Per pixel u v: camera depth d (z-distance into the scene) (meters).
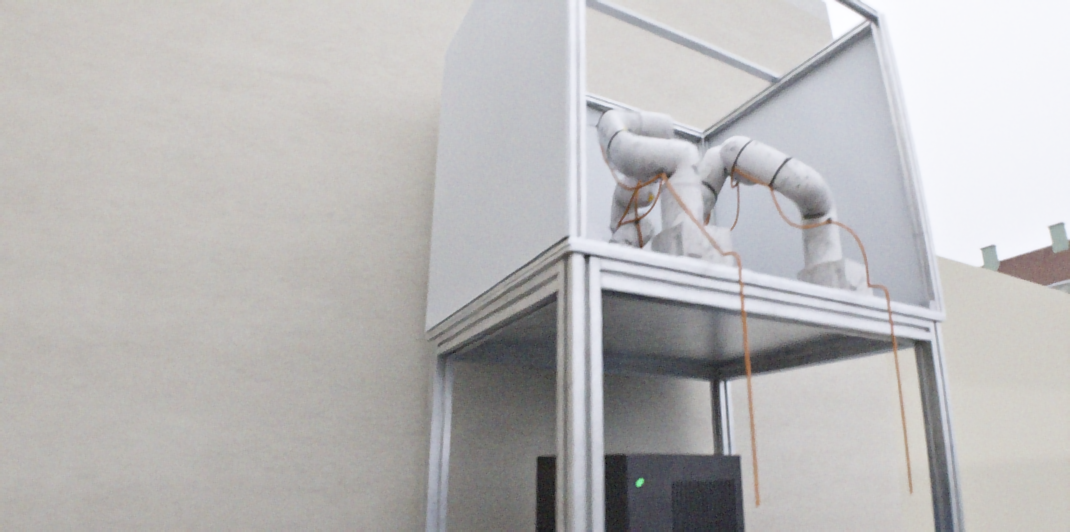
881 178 1.563
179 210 1.499
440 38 1.985
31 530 1.182
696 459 1.142
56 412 1.267
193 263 1.486
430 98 1.912
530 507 1.730
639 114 1.317
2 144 1.327
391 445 1.600
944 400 1.309
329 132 1.734
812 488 2.233
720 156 1.421
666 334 1.487
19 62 1.381
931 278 1.375
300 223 1.635
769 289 1.097
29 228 1.323
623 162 1.146
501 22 1.333
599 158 1.996
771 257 1.884
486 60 1.395
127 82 1.505
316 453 1.512
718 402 1.926
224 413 1.437
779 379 2.291
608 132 1.225
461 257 1.362
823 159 1.747
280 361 1.527
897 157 1.526
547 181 0.986
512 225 1.102
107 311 1.368
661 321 1.351
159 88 1.542
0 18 1.372
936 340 1.346
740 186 2.053
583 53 1.003
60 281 1.333
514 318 1.117
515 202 1.104
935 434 1.298
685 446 2.022
